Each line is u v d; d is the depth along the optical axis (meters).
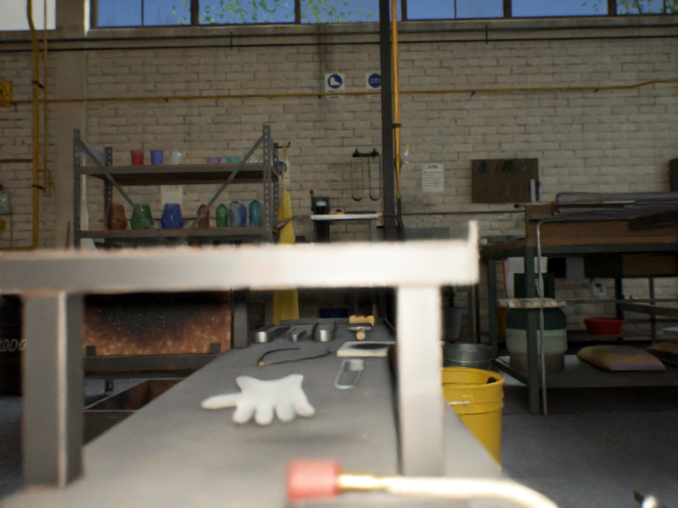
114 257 0.478
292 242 3.022
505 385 3.143
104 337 1.382
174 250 0.479
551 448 2.028
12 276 0.478
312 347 1.340
